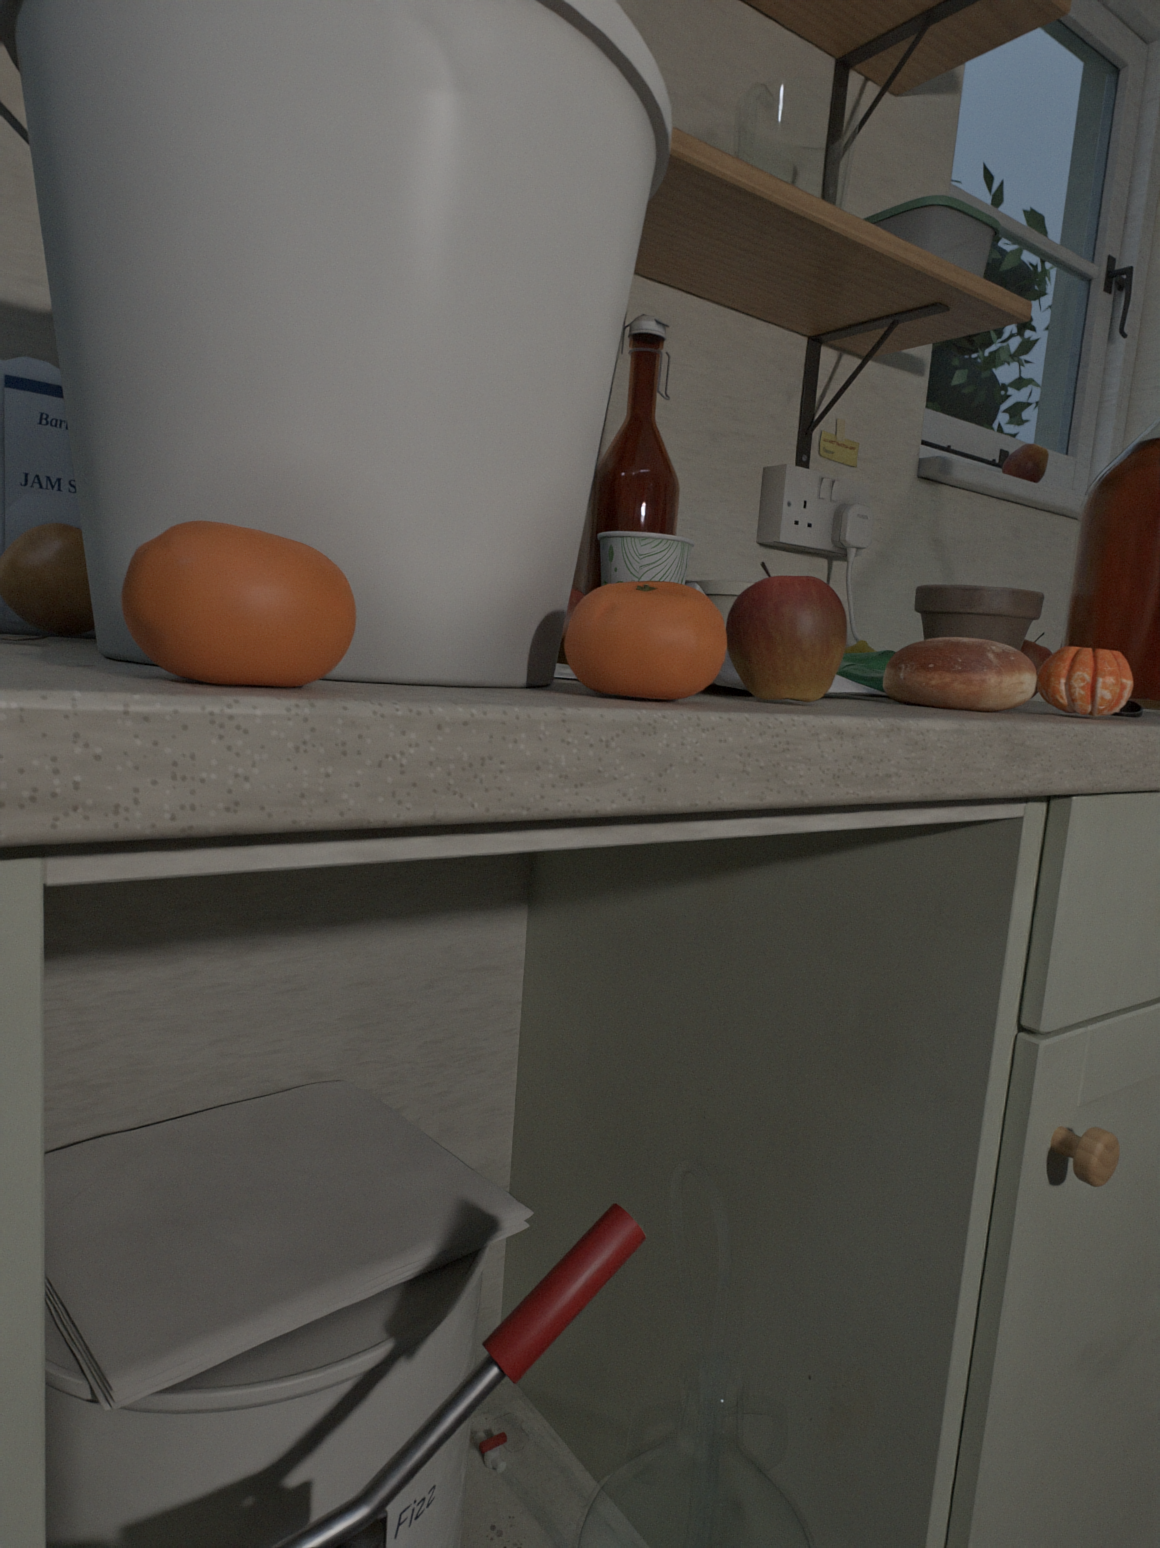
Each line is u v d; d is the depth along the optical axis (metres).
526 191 0.368
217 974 0.848
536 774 0.339
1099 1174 0.600
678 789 0.379
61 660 0.389
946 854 0.627
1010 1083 0.618
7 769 0.246
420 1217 0.705
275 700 0.285
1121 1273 0.737
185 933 0.827
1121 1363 0.764
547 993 1.002
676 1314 0.851
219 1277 0.626
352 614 0.326
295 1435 0.576
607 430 1.031
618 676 0.404
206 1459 0.561
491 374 0.381
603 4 0.361
